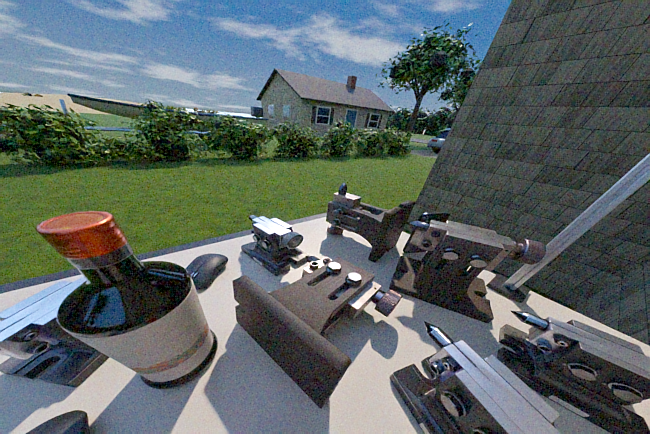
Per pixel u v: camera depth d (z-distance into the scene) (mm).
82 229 121
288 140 5651
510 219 1555
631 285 1073
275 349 250
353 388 249
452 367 203
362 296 309
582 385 243
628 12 969
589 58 1087
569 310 394
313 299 272
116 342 154
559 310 392
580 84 1133
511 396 180
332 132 6128
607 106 1089
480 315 349
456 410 186
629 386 214
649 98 994
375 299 319
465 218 1798
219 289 371
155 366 196
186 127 4239
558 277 1445
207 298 351
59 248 123
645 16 942
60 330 219
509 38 1282
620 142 1091
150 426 205
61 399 218
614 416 231
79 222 127
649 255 1129
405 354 292
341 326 323
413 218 2199
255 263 443
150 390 231
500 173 1518
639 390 212
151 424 207
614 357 222
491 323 352
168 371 212
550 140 1280
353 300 299
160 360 193
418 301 383
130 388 232
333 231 576
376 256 464
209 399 228
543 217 1411
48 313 215
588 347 230
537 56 1219
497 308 383
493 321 356
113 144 3770
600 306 1144
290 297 265
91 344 154
